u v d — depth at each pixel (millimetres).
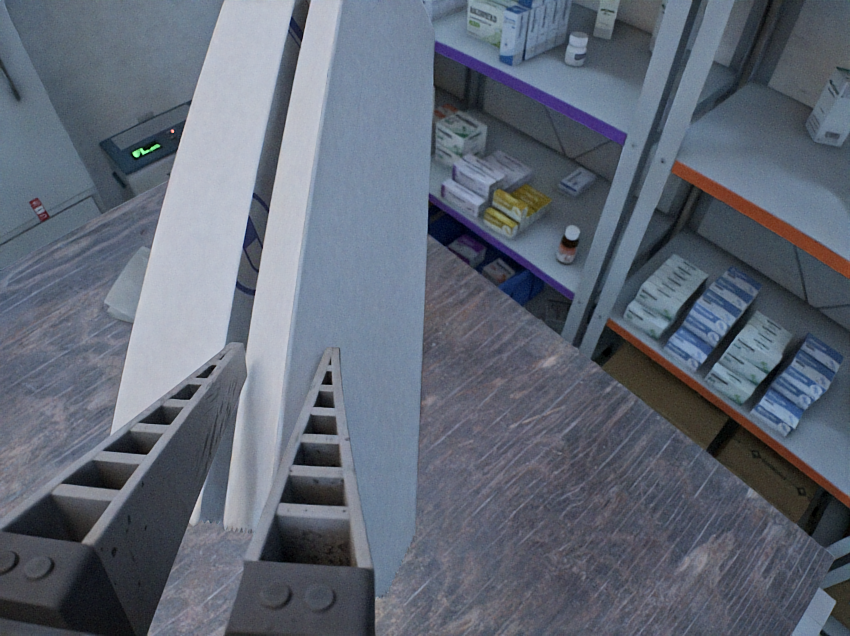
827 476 938
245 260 232
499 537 657
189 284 180
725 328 1032
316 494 103
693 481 698
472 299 891
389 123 232
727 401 1043
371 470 187
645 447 730
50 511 89
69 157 1294
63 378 791
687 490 691
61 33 1423
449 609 605
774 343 1022
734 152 856
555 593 615
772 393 1009
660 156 855
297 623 70
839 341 1134
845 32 855
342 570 79
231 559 636
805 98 979
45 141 1225
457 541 654
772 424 998
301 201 166
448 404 772
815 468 949
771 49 966
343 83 191
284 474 100
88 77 1560
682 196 1321
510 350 829
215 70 212
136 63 1643
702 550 641
